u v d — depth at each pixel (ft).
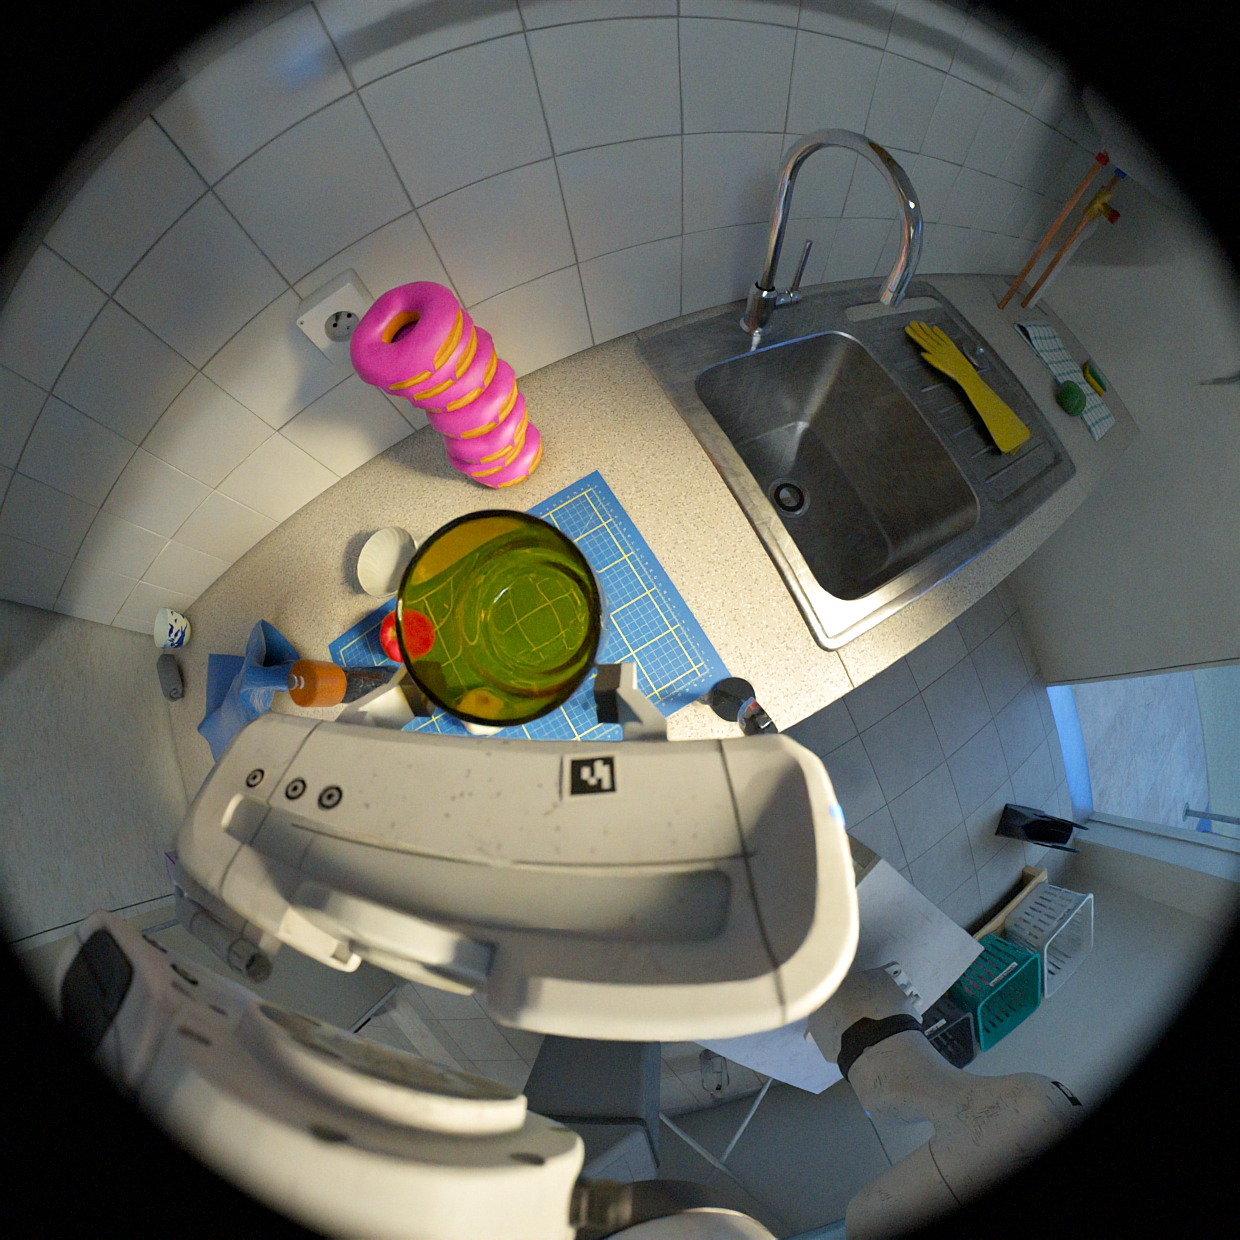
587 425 1.681
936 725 3.799
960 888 3.206
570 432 1.681
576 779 0.304
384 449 1.773
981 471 1.467
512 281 1.273
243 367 0.948
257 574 1.732
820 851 0.213
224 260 0.561
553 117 0.667
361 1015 2.681
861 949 1.196
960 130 0.609
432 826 0.266
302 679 1.011
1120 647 2.215
